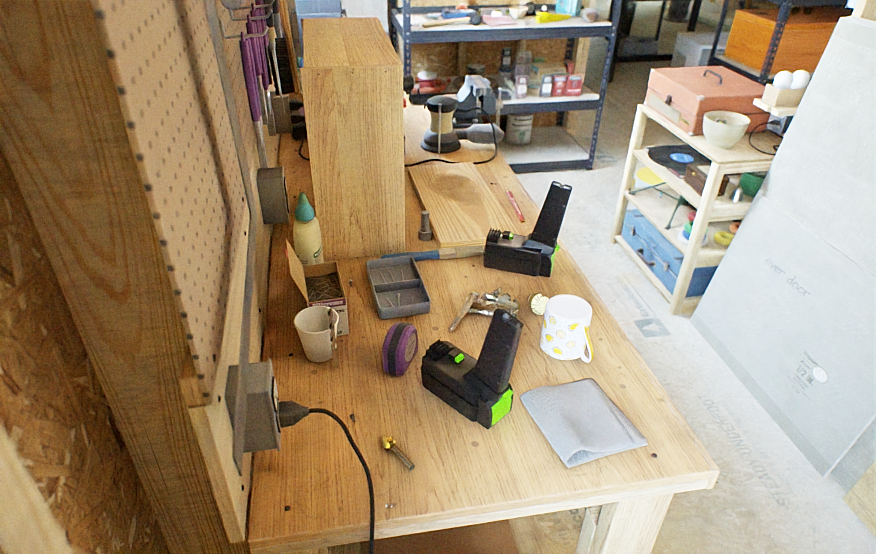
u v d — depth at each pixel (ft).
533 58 12.907
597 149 13.614
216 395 2.170
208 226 2.201
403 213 4.107
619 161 13.069
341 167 3.842
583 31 11.007
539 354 3.408
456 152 5.831
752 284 7.342
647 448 2.860
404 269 4.094
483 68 12.182
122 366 2.394
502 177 5.367
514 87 11.900
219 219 2.424
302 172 5.410
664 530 5.745
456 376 2.980
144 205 2.037
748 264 7.424
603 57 20.355
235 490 2.354
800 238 6.706
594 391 3.141
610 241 10.238
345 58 3.672
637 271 9.478
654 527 3.068
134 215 2.051
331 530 2.498
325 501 2.601
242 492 2.492
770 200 7.202
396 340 3.160
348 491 2.644
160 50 1.755
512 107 11.588
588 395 3.115
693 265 8.065
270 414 2.383
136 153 1.493
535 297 3.664
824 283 6.377
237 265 2.874
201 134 2.224
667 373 7.554
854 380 5.983
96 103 1.830
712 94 7.653
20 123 1.824
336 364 3.273
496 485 2.678
